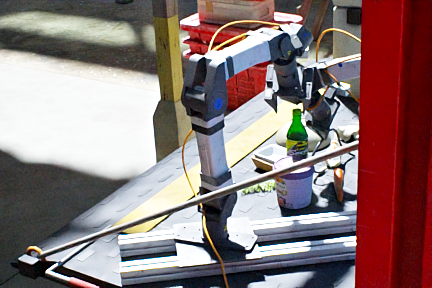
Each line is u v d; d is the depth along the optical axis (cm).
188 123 408.8
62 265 200.1
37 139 457.3
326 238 205.4
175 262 191.2
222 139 186.8
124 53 593.7
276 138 259.4
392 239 120.1
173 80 396.6
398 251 123.6
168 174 245.4
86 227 220.2
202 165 189.5
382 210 118.9
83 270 197.6
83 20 682.3
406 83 112.2
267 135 264.1
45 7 728.8
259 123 273.5
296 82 205.0
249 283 189.0
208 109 177.6
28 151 442.8
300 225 204.7
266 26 461.9
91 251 205.2
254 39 189.0
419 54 111.5
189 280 191.1
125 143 446.0
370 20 108.7
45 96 519.9
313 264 194.9
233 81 472.5
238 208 221.9
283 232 205.7
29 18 697.0
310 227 205.3
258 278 190.6
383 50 109.3
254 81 461.9
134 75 548.2
